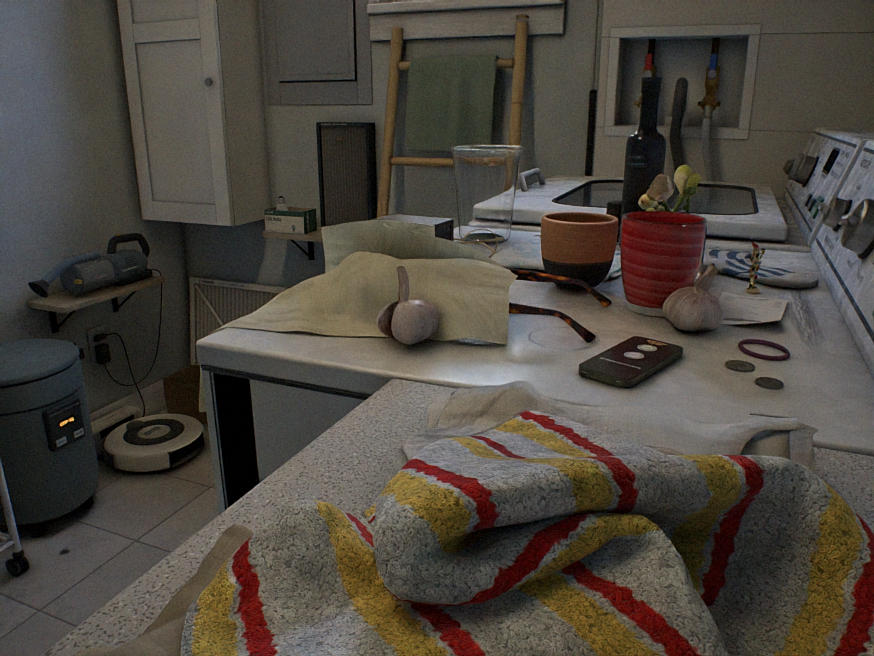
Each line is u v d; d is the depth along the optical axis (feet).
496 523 0.777
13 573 5.510
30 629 4.970
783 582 0.851
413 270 2.257
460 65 6.471
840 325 2.245
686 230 2.202
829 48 5.213
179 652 0.750
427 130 6.807
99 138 7.349
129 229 7.892
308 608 0.780
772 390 1.732
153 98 7.392
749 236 3.627
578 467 0.819
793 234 3.850
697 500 0.839
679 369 1.872
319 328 2.195
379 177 7.386
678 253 2.224
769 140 5.564
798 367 1.884
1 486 5.273
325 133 7.335
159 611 0.972
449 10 6.530
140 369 8.308
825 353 1.990
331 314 2.288
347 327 2.212
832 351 2.006
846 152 3.499
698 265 2.292
